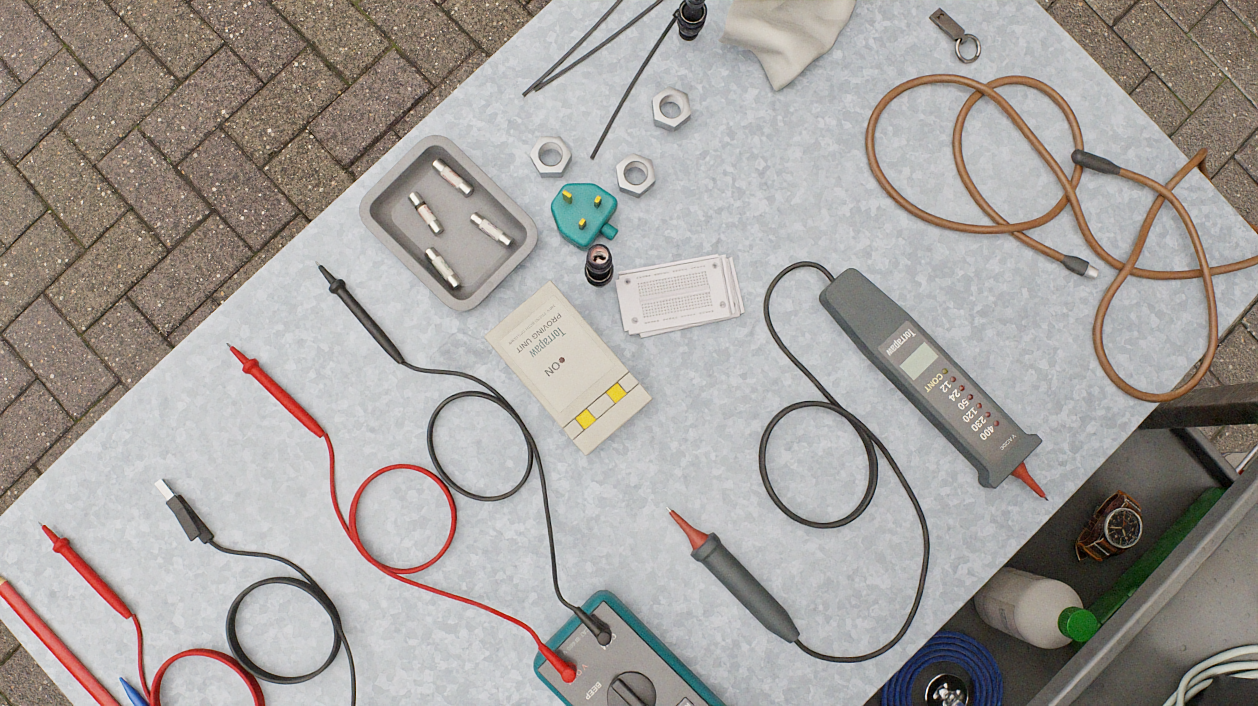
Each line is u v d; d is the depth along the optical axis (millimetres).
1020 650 1105
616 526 830
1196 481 1118
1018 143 854
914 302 844
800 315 843
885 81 859
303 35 1694
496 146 856
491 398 825
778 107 858
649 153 855
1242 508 745
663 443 835
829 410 837
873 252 847
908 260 847
